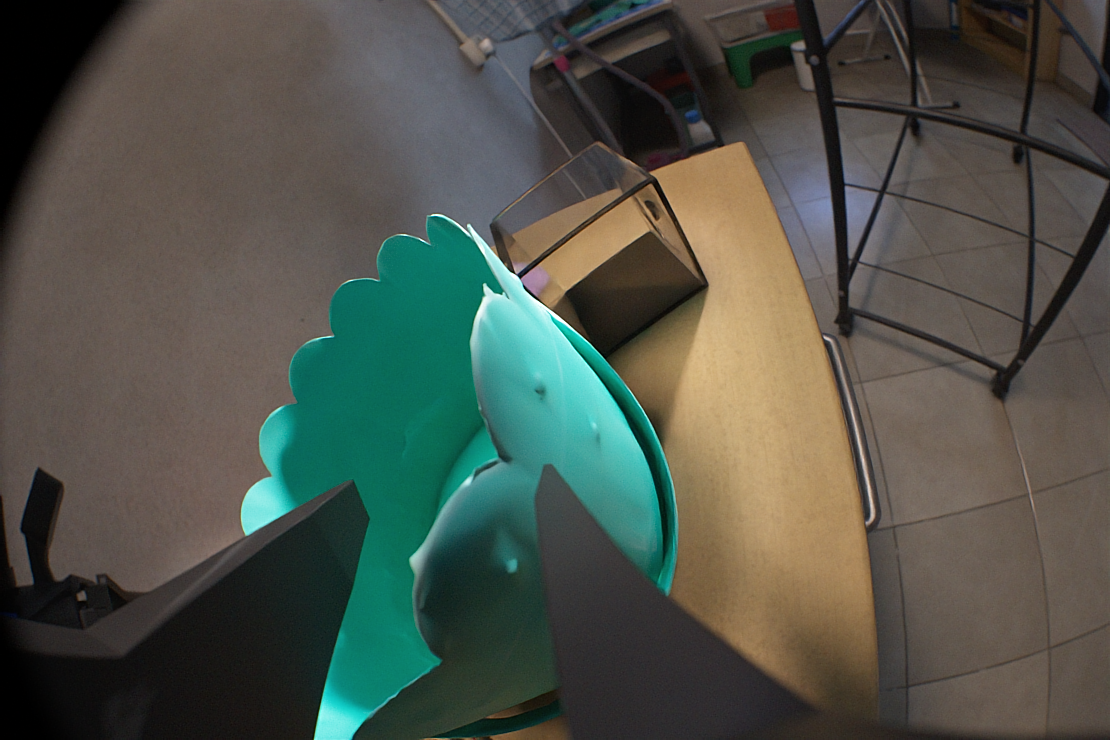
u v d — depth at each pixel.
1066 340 0.693
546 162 1.029
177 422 0.209
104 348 0.126
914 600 0.725
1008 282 0.828
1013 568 0.627
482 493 0.062
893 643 0.710
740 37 1.439
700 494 0.168
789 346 0.174
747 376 0.179
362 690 0.114
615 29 0.880
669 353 0.202
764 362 0.177
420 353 0.187
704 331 0.198
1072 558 0.545
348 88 0.388
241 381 0.285
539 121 1.022
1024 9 0.614
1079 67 0.581
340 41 0.342
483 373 0.065
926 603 0.708
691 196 0.244
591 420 0.108
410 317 0.168
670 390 0.194
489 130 0.772
